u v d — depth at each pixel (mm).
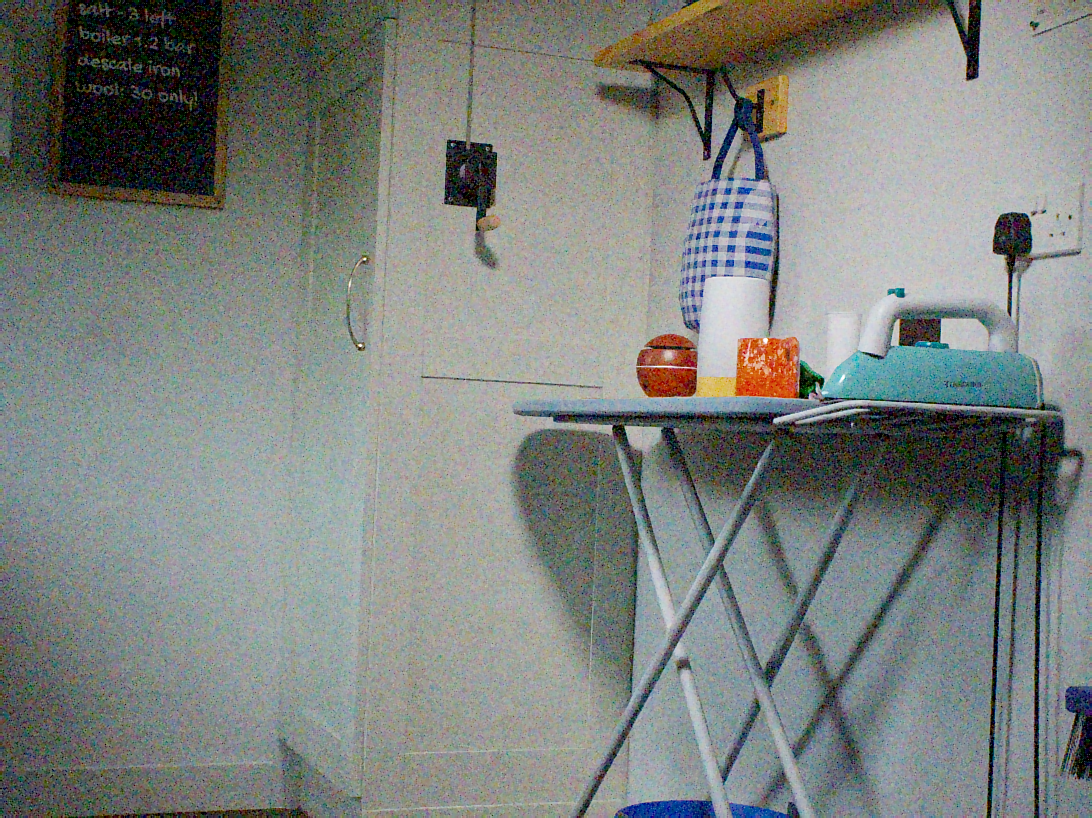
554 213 3154
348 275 3227
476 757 3094
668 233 3157
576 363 3165
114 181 3431
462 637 3090
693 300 2745
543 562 3148
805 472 2649
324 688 3249
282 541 3572
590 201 3181
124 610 3451
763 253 2687
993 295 2220
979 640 2213
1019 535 2146
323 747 3206
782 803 2667
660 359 2412
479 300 3099
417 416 3050
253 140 3546
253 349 3548
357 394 3096
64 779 3394
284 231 3571
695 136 3070
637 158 3210
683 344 2424
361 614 3020
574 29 3161
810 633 2612
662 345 2423
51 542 3397
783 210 2754
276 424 3567
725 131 2960
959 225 2298
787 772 2390
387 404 3029
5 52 3270
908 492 2382
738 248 2682
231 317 3530
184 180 3484
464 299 3089
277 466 3568
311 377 3467
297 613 3485
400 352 3037
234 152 3531
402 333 3039
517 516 3129
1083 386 2045
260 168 3552
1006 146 2209
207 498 3513
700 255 2736
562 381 3154
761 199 2696
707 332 2333
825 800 2549
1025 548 2133
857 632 2488
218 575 3522
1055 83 2121
